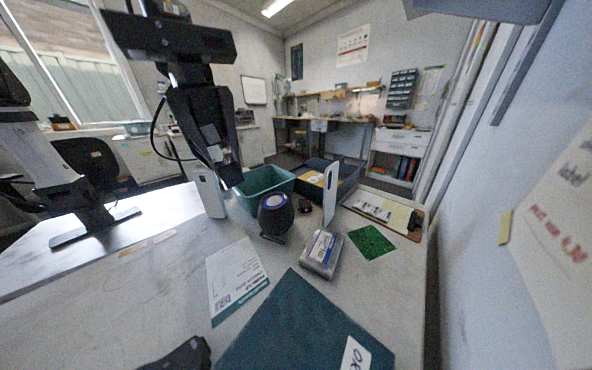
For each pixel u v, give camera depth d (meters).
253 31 2.734
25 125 0.344
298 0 2.246
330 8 2.402
